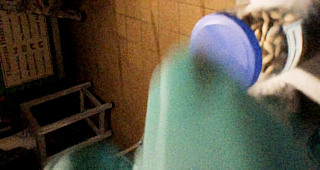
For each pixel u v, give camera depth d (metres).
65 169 0.057
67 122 2.728
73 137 3.705
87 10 2.959
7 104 3.259
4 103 3.385
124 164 0.070
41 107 3.495
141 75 2.490
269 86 0.542
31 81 3.344
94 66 3.135
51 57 3.410
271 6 0.453
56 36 3.379
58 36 3.392
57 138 3.649
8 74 3.170
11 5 2.692
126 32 2.511
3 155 3.400
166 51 2.164
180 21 1.978
